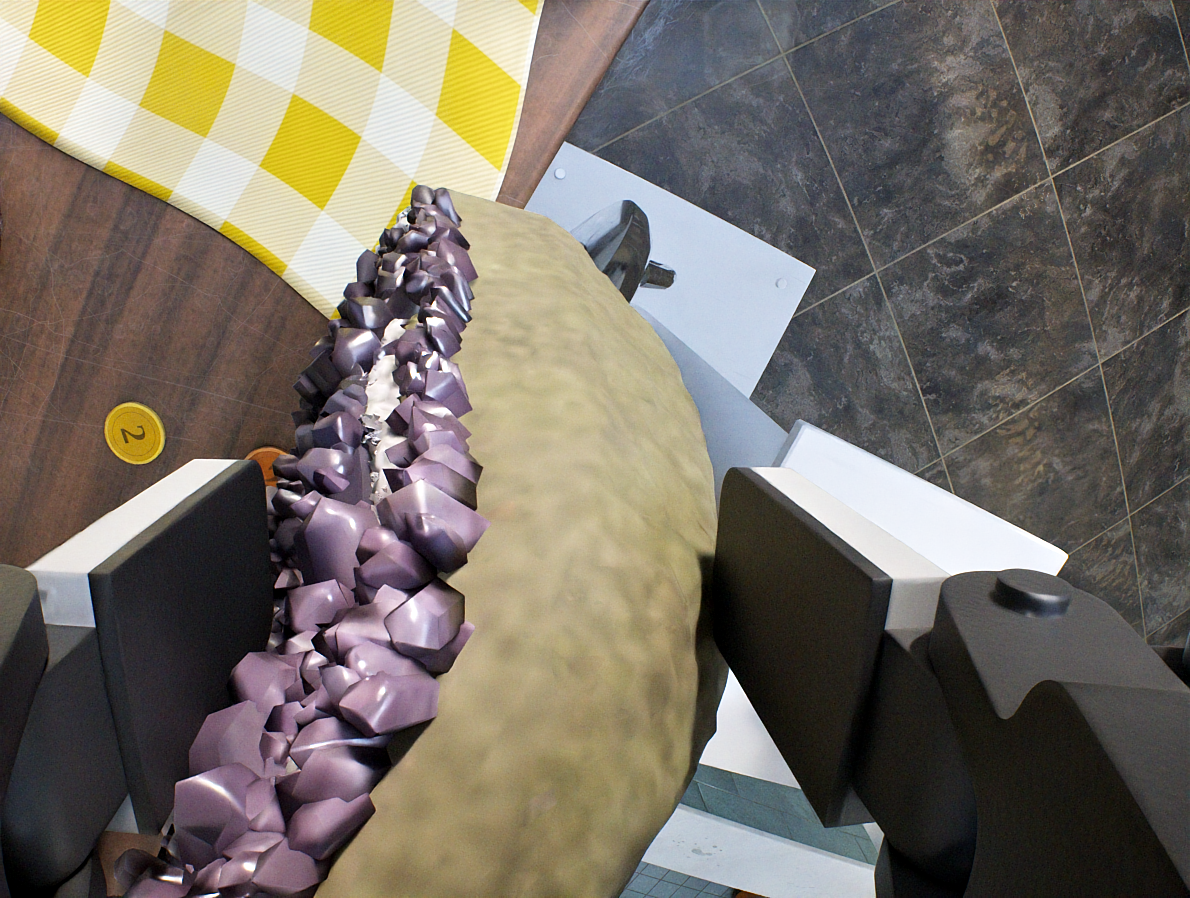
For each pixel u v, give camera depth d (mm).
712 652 89
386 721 55
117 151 232
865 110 1188
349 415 89
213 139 235
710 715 86
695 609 85
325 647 67
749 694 76
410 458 83
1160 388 1430
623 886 75
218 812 54
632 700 70
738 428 624
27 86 220
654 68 1141
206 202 242
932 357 1356
